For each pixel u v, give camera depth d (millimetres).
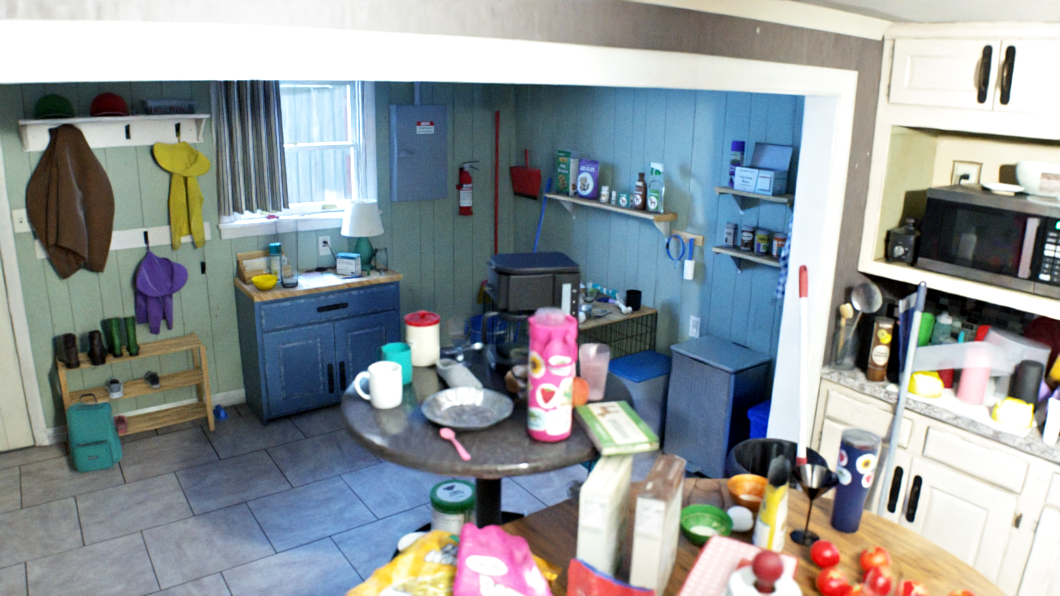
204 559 2807
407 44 1357
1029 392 2147
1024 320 2529
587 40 1628
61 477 3337
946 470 2244
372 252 4288
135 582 2639
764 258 3316
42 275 3474
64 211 3314
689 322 3931
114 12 1066
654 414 3861
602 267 4458
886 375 2512
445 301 4978
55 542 2839
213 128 3810
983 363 2208
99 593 2561
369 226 4176
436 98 4590
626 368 3782
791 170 3278
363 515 3167
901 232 2494
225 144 3730
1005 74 2033
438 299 4940
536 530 1826
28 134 3286
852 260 2567
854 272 2595
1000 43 2067
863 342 2548
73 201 3344
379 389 1792
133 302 3773
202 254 3940
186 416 3868
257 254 4081
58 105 3197
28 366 3505
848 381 2493
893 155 2506
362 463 3615
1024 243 2087
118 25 1061
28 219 3378
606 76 1674
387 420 1744
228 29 1160
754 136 3417
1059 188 2201
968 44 2140
